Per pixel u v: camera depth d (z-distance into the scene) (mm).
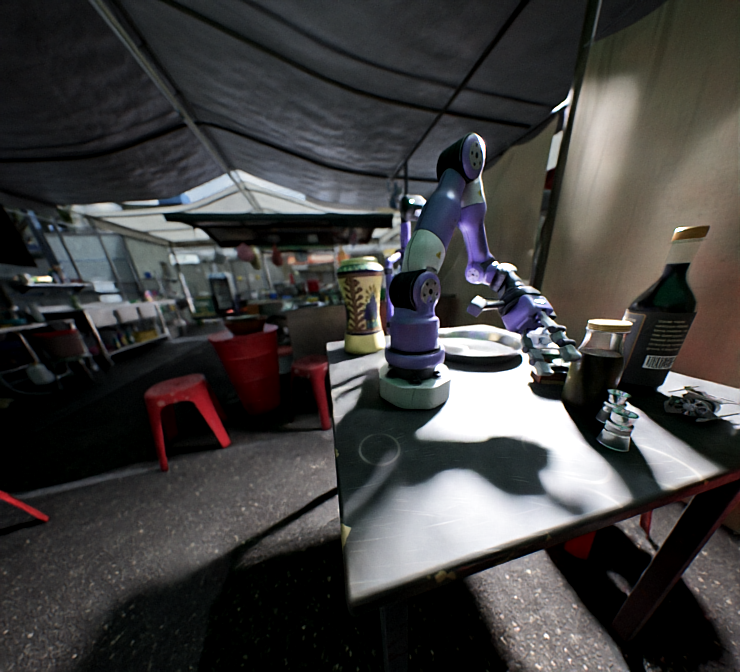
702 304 741
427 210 341
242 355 1403
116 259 4445
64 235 4197
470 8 1228
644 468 243
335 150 2566
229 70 1795
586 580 665
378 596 161
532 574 687
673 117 747
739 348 690
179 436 1469
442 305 1974
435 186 3530
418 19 1279
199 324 6113
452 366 550
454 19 1278
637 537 762
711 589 631
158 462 1253
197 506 979
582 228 1026
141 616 654
